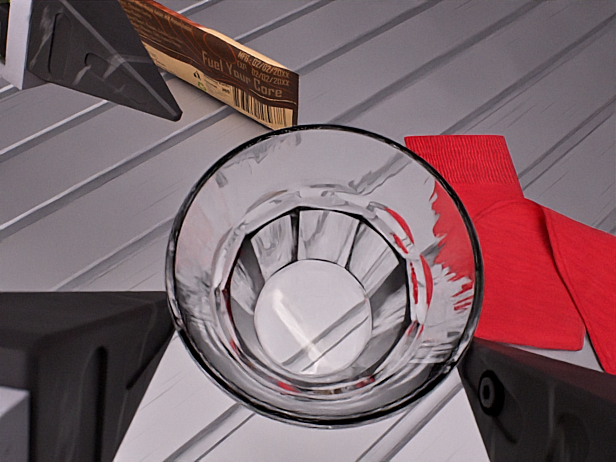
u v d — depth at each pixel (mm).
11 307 53
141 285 248
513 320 235
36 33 141
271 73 257
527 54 358
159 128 305
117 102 145
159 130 304
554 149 320
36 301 60
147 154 300
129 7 287
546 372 64
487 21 377
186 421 214
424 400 234
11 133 298
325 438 213
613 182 296
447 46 359
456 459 210
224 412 217
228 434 213
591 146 311
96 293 76
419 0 388
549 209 264
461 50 371
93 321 53
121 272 251
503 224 271
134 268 253
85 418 54
